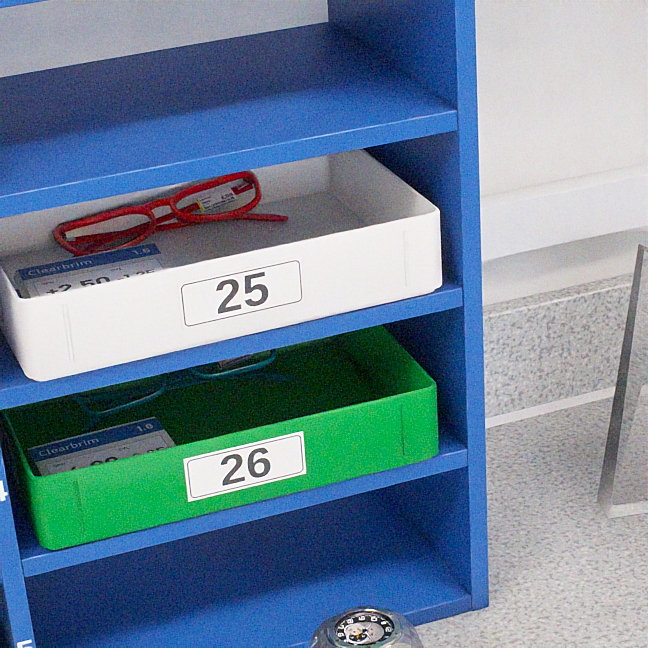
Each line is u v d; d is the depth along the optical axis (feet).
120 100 3.248
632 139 4.161
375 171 3.412
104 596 3.630
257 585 3.635
